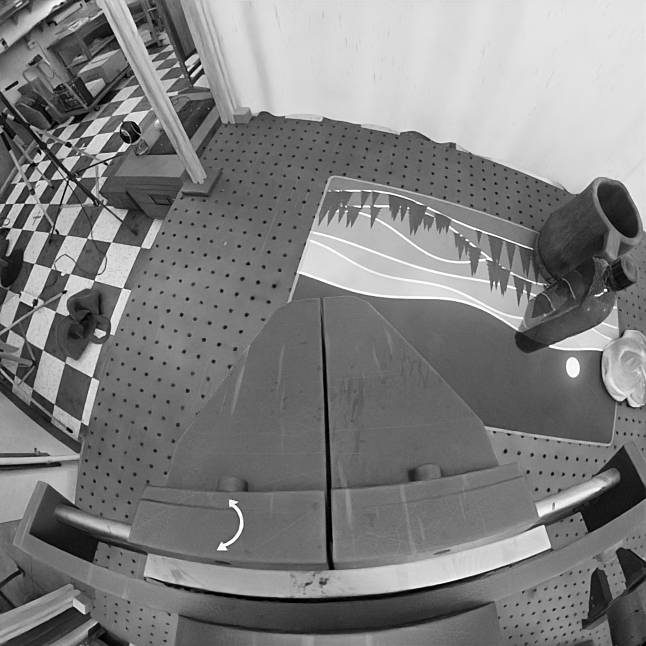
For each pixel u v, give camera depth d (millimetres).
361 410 67
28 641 395
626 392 321
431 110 460
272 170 509
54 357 1363
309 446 61
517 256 436
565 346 387
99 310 1425
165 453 379
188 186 498
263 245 463
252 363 84
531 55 271
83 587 301
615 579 239
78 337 1363
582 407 356
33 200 1796
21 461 674
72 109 1982
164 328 434
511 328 403
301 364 82
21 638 382
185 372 412
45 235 1644
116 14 177
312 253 453
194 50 1700
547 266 394
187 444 63
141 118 1924
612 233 256
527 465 343
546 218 457
